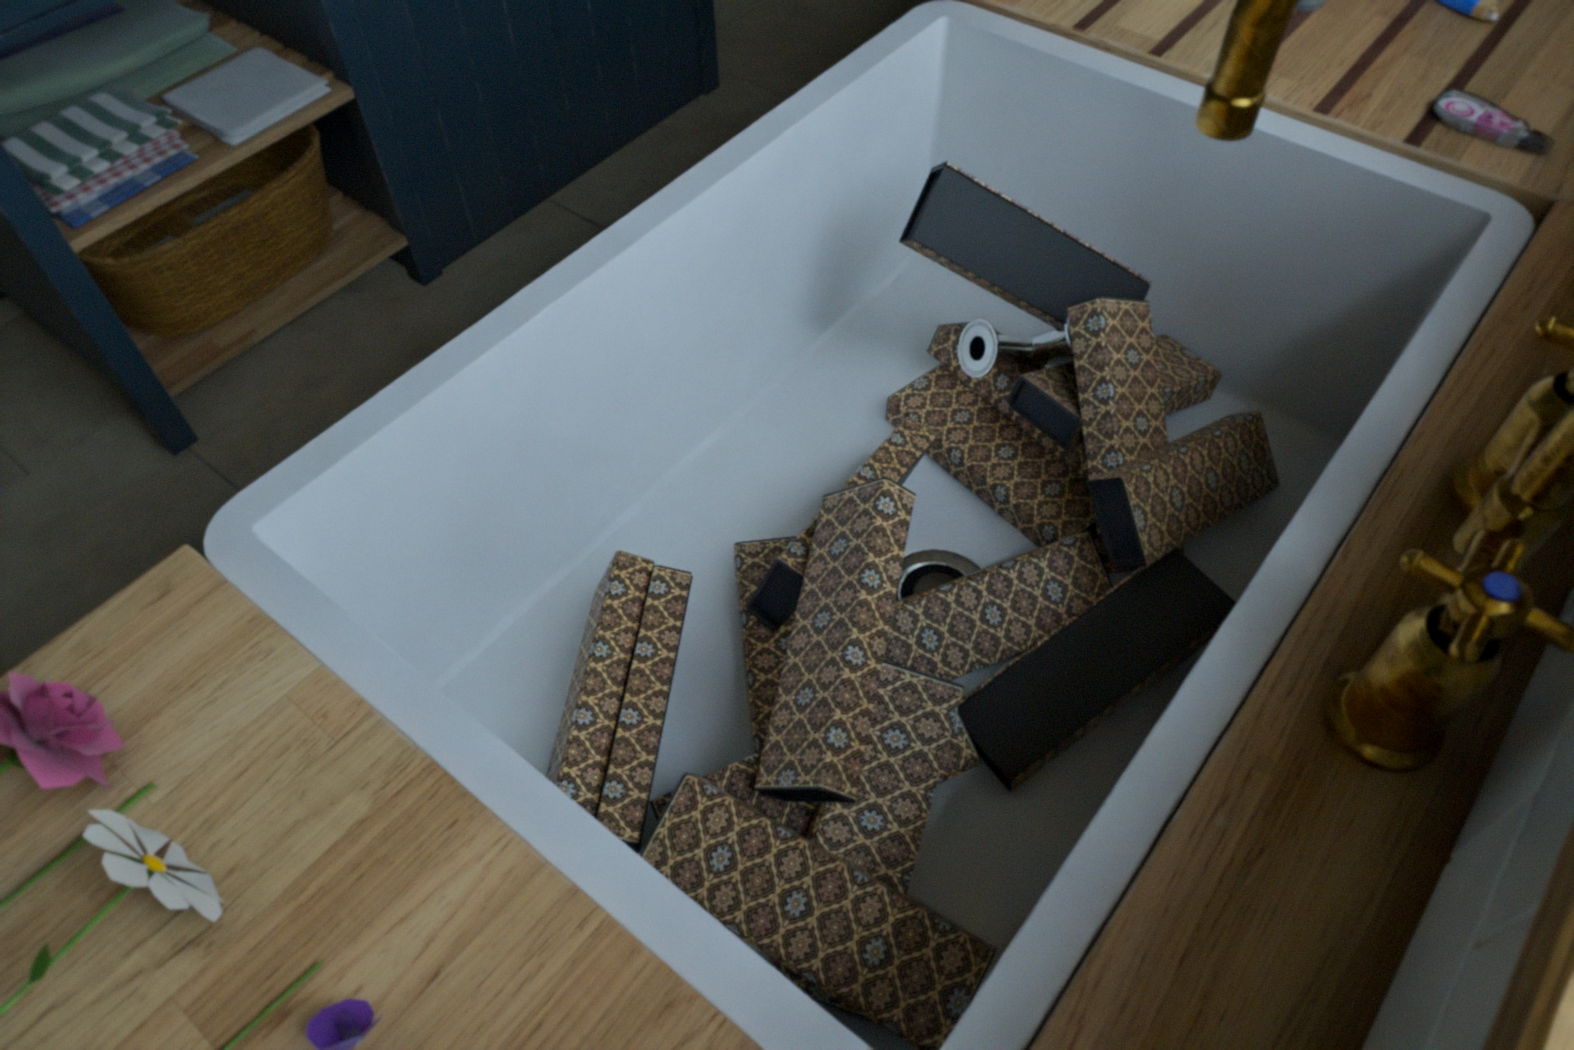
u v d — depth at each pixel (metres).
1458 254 0.813
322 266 2.013
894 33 0.946
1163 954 0.469
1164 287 0.997
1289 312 0.932
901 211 1.083
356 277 2.000
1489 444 0.596
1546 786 0.412
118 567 1.743
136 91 1.782
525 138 2.163
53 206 1.569
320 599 0.603
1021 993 0.470
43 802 0.524
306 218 1.931
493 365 0.730
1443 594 0.499
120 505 1.820
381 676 0.572
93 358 1.840
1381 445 0.651
